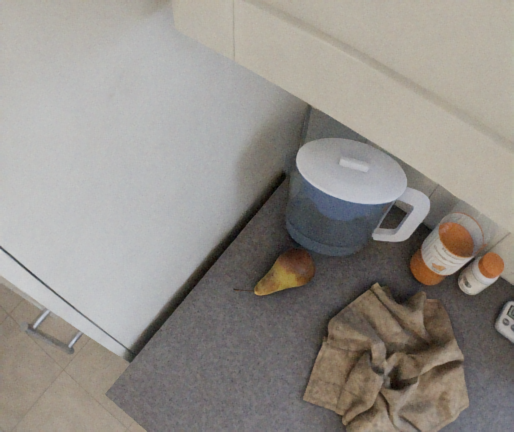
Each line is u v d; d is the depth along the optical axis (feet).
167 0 1.156
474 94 0.753
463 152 0.839
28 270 1.432
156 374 2.452
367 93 0.892
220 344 2.537
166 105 1.468
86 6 0.939
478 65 0.703
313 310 2.635
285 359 2.509
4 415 4.958
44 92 0.989
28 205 1.164
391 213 2.922
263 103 2.157
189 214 2.187
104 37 1.048
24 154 1.047
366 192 2.101
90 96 1.134
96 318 1.949
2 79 0.864
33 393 5.099
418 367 2.370
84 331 1.926
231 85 1.771
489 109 0.754
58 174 1.203
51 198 1.234
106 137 1.295
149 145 1.524
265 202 2.934
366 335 2.392
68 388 5.151
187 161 1.840
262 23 0.927
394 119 0.898
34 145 1.060
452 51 0.718
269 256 2.775
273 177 3.058
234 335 2.562
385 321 2.533
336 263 2.765
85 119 1.170
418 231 2.871
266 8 0.901
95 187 1.393
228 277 2.711
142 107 1.361
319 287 2.697
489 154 0.798
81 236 1.482
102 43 1.055
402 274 2.742
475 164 0.840
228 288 2.681
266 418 2.366
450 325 2.480
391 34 0.774
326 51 0.876
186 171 1.887
